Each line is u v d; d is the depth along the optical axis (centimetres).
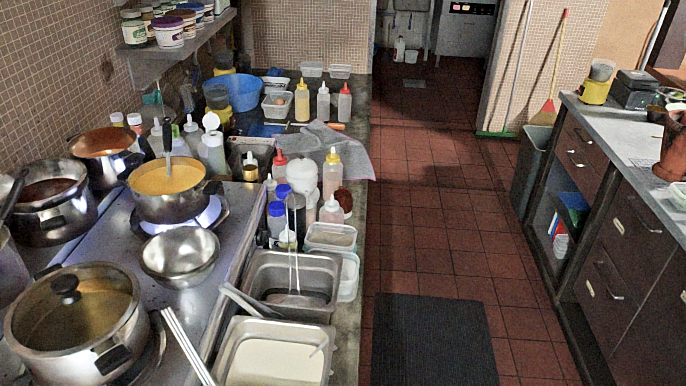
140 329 75.5
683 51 236.5
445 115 410.2
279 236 126.4
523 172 273.2
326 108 208.9
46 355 64.6
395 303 222.4
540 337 207.6
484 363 195.1
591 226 189.8
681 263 137.1
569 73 352.1
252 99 217.2
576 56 344.2
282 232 127.5
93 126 141.5
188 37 160.9
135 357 75.1
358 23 343.9
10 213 88.8
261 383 88.3
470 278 238.7
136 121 133.4
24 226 96.7
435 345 202.2
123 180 109.5
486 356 198.0
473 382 187.3
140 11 148.1
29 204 93.3
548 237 253.2
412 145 360.4
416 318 214.8
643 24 326.4
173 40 149.8
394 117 403.3
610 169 177.5
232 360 92.6
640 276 157.6
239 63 253.1
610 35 333.1
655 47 241.4
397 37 572.7
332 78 260.8
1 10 101.1
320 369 91.3
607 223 182.0
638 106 203.5
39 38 114.3
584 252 197.5
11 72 105.9
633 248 163.0
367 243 260.1
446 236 267.2
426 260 249.5
